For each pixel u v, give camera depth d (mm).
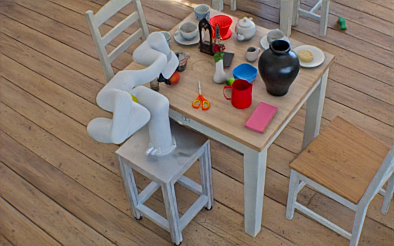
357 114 3207
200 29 2428
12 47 3904
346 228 2646
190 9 4092
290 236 2639
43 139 3209
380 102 3269
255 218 2510
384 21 3873
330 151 2433
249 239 2643
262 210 2762
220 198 2834
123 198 2867
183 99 2309
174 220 2458
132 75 1998
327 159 2401
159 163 2311
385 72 3465
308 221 2695
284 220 2708
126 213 2797
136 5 2849
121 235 2700
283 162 2980
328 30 3817
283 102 2262
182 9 4098
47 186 2949
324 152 2431
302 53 2438
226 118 2215
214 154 3052
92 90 3497
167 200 2359
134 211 2719
